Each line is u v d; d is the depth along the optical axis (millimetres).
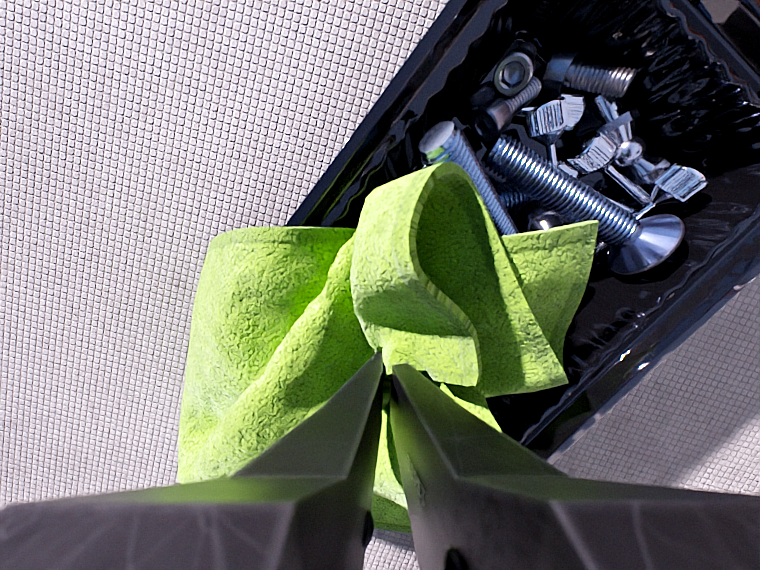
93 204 124
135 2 109
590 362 101
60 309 133
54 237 127
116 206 124
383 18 109
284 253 86
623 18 87
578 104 102
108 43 112
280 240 85
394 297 73
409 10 108
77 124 118
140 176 121
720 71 83
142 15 110
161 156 120
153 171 121
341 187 88
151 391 140
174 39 112
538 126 96
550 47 105
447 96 96
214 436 87
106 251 128
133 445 146
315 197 85
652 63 90
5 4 110
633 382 94
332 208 91
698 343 130
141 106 116
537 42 106
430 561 53
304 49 111
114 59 113
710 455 141
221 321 89
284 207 123
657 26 83
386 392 88
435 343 82
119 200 123
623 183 107
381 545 154
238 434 84
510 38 104
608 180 118
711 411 136
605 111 100
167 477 149
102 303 132
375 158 88
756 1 73
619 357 98
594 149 98
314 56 112
